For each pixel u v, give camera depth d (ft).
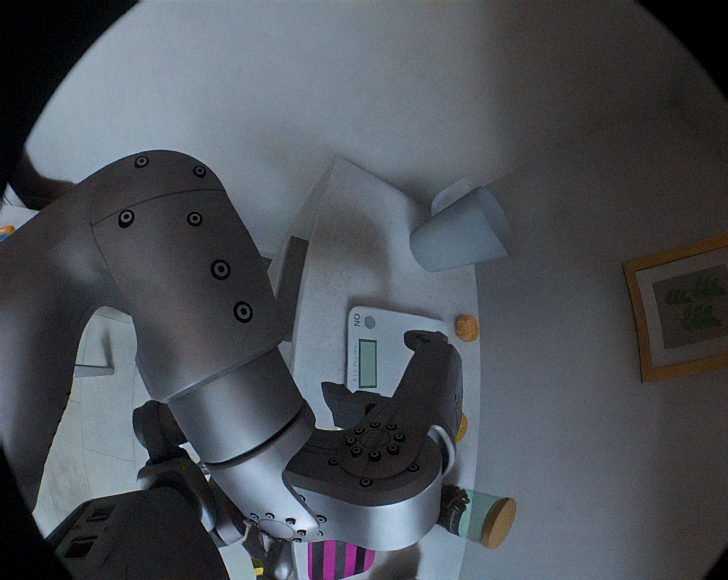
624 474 0.725
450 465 0.370
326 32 0.673
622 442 0.808
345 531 0.246
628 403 0.846
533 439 1.288
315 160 1.799
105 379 1.608
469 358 1.683
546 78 0.792
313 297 1.020
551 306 1.386
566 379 1.213
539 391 1.347
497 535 0.837
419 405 0.398
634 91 0.494
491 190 1.930
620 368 0.935
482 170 1.815
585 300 1.188
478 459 1.575
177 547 0.262
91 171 0.874
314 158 1.774
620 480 0.730
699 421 0.426
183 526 0.373
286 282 1.034
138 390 1.953
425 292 1.492
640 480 0.625
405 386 0.482
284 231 2.901
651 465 0.604
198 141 1.291
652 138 0.629
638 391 0.810
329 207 1.146
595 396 1.031
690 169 0.438
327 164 1.858
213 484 1.211
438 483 0.270
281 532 0.221
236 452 0.208
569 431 1.108
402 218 1.491
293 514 0.226
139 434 0.716
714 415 0.345
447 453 0.405
